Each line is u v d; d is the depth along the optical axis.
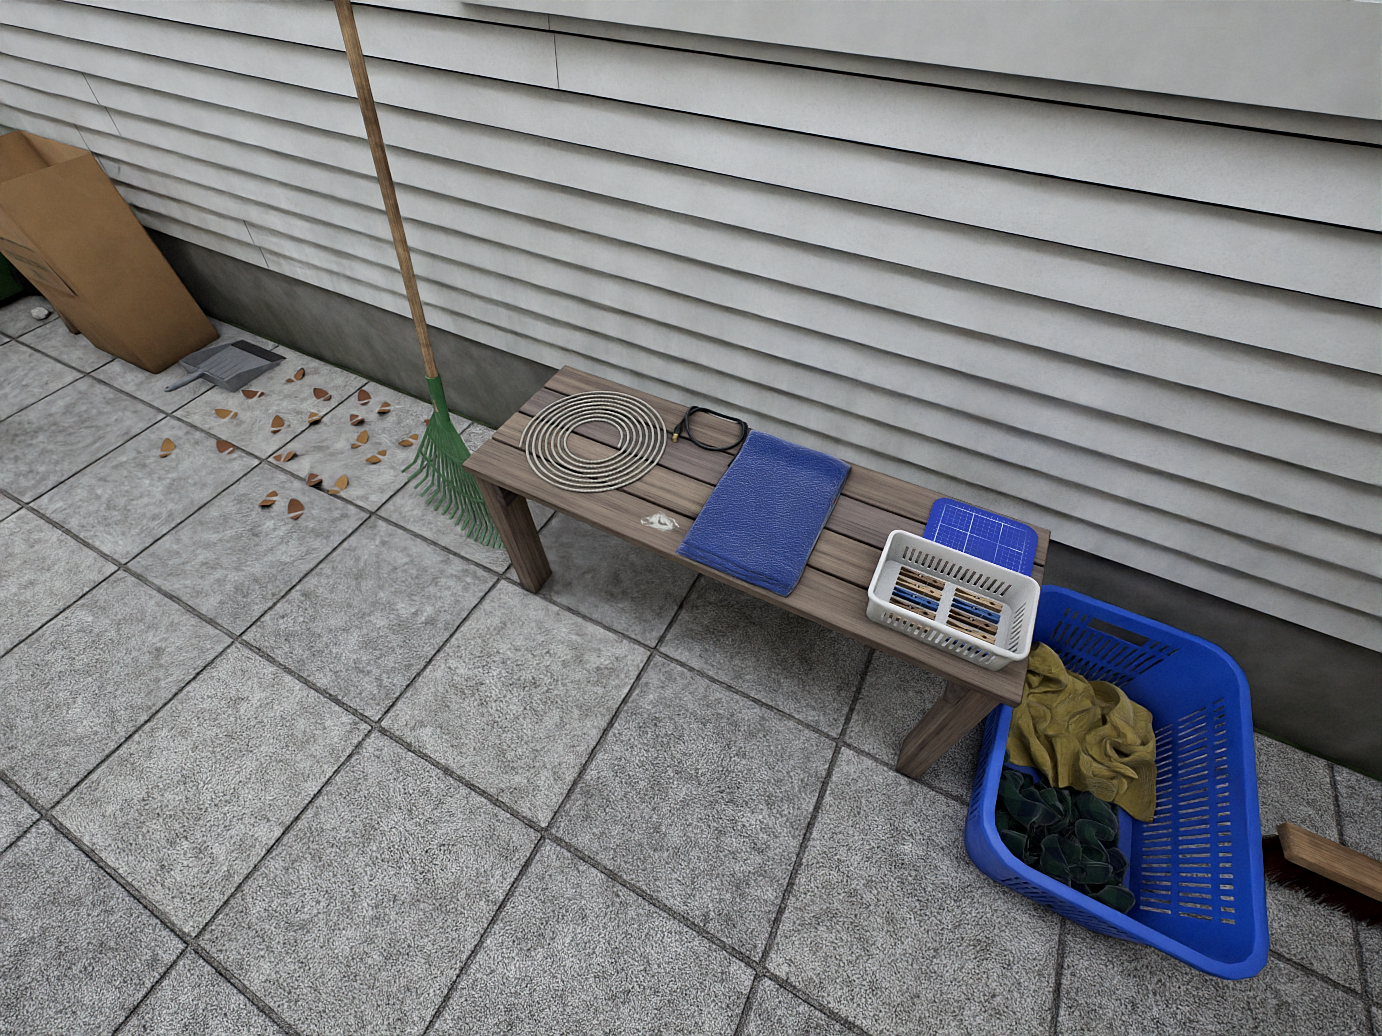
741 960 1.027
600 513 1.073
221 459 1.794
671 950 1.034
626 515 1.070
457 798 1.191
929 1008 0.983
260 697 1.326
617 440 1.192
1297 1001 0.986
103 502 1.690
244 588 1.506
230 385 1.972
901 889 1.088
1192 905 1.070
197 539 1.605
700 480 1.127
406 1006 0.990
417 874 1.109
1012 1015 0.977
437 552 1.571
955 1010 0.981
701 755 1.239
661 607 1.461
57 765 1.239
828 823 1.157
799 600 0.957
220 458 1.797
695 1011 0.983
